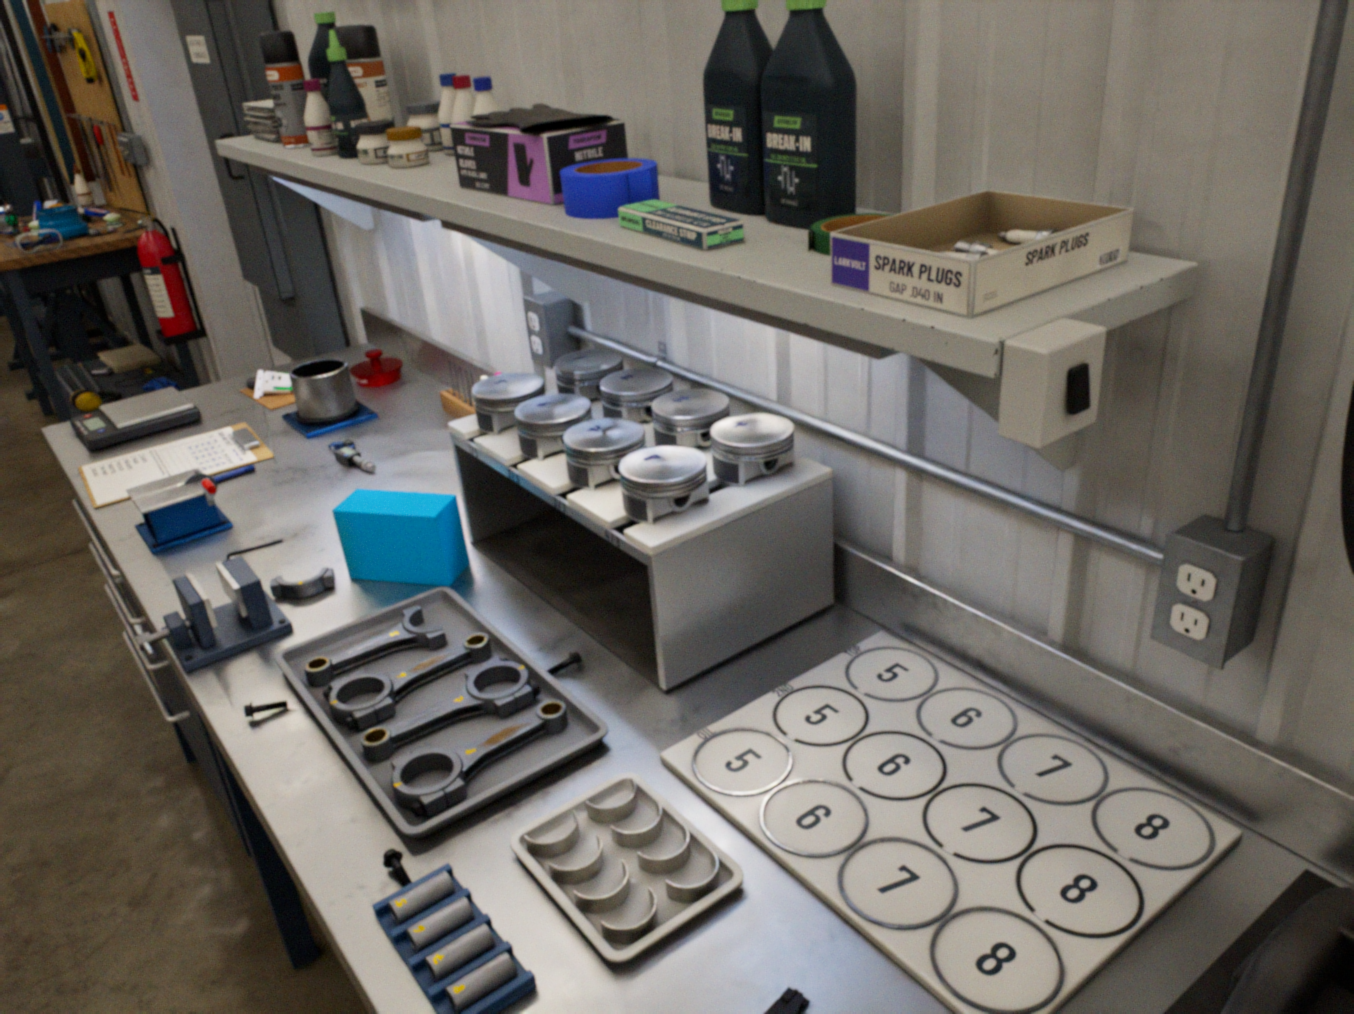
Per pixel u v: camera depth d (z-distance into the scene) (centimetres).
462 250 204.9
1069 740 111.6
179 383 466.7
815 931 93.9
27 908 226.3
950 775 108.5
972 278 78.1
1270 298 83.2
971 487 115.5
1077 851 98.2
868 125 114.7
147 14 368.0
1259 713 98.6
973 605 121.9
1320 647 93.2
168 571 163.1
